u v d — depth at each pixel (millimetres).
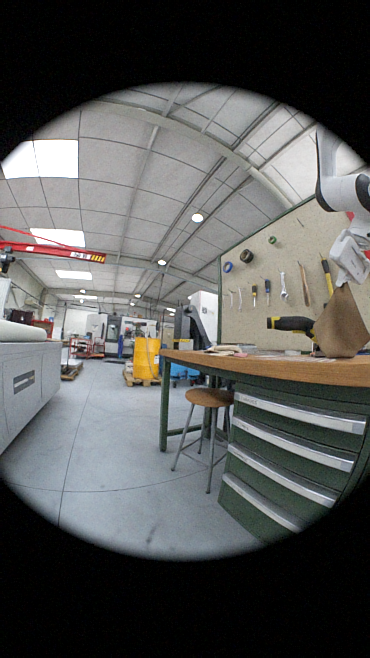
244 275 1222
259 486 285
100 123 1272
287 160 1974
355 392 179
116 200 3510
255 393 409
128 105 1031
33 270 6530
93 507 359
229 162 2433
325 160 173
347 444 154
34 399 869
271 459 294
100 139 1631
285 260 874
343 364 197
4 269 2285
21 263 5262
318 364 243
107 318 7611
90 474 584
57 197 2810
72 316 13323
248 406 419
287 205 2824
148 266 7293
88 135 1453
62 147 1494
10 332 682
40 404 977
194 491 578
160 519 373
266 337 970
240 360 446
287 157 1903
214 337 4477
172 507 456
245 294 1194
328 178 200
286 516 162
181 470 767
